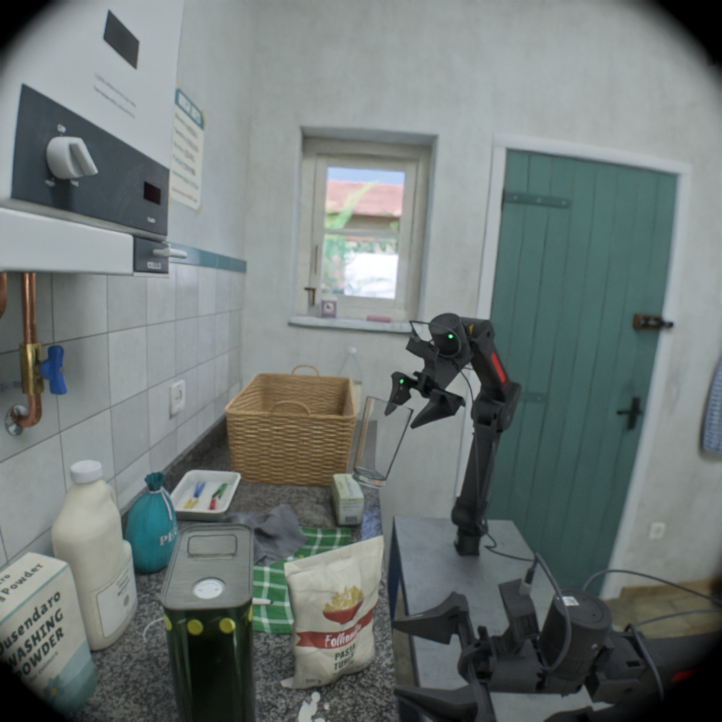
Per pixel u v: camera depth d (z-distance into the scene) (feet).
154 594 2.225
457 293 5.458
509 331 5.537
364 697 1.704
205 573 1.406
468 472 3.187
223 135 4.214
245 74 4.680
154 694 1.593
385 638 2.067
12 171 1.009
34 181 1.098
